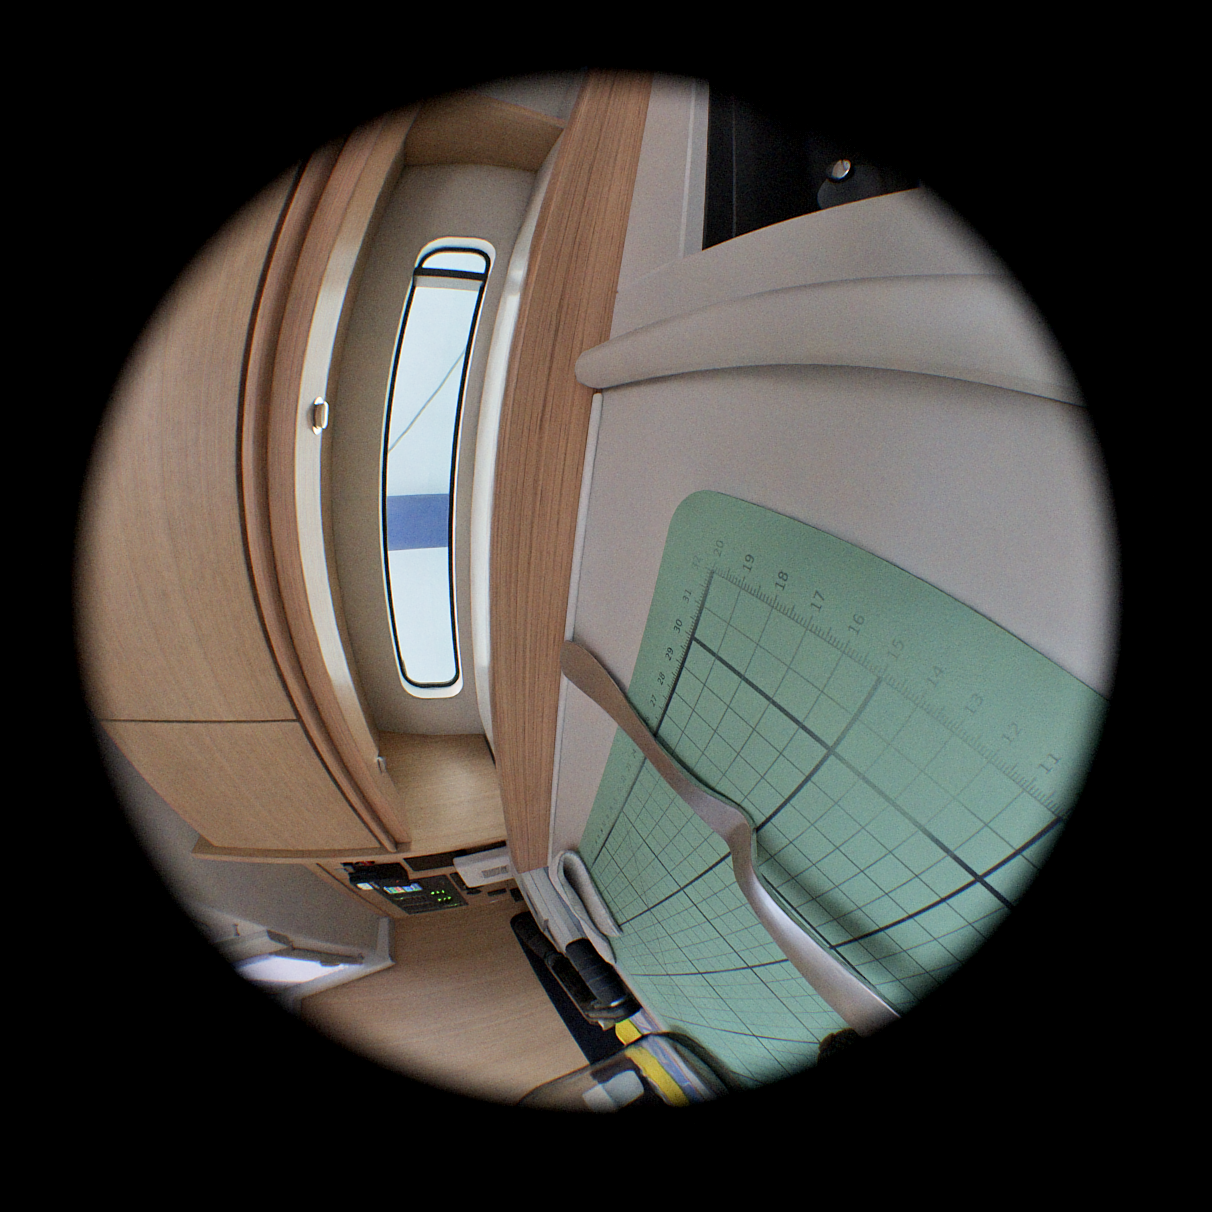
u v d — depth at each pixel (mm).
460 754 490
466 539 414
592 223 83
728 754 79
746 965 57
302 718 184
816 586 58
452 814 377
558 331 106
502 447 118
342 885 415
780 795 63
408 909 580
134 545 67
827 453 53
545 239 81
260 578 138
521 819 221
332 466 314
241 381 90
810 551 58
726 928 70
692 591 90
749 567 73
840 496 52
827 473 54
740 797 74
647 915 116
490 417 293
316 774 211
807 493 59
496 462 123
